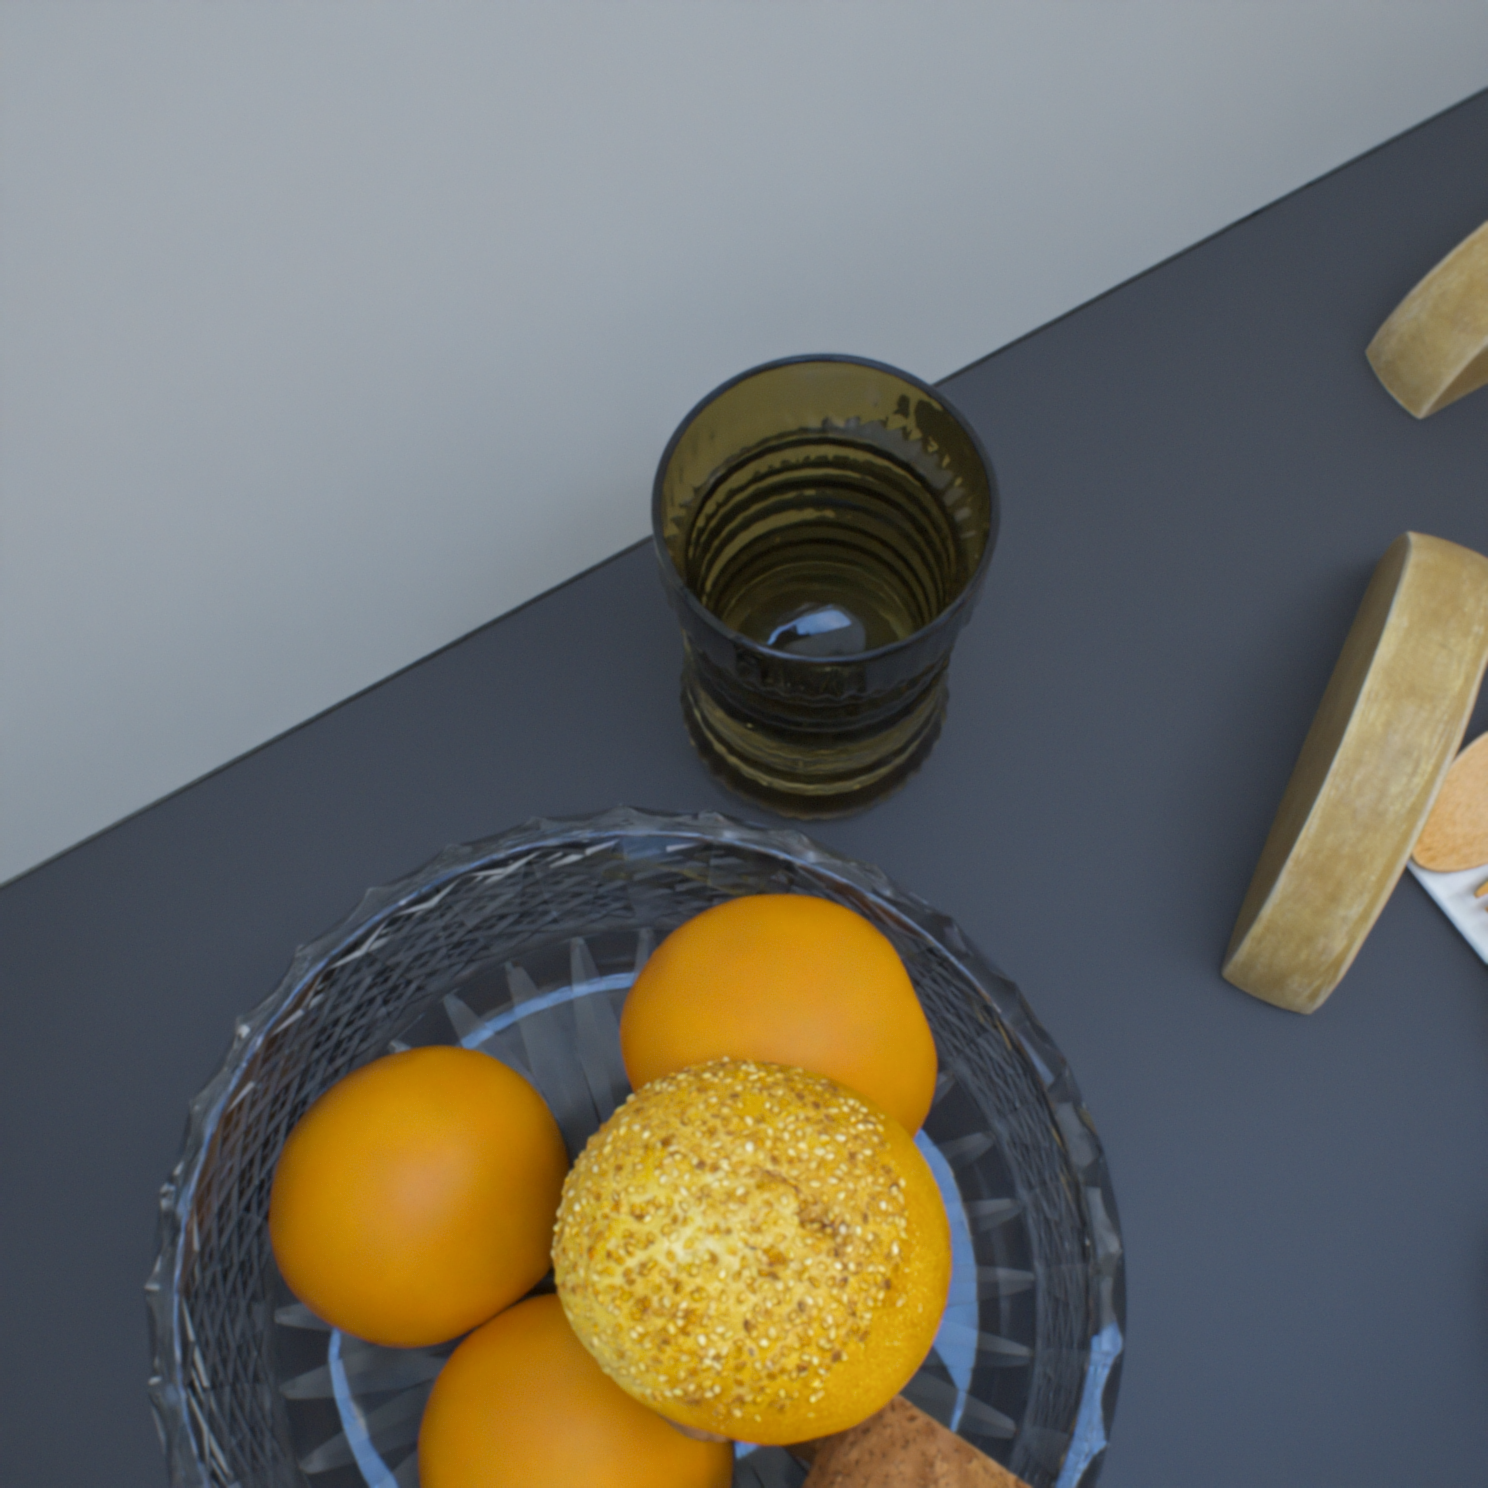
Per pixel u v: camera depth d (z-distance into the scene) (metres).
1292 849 0.461
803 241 0.456
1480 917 0.498
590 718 0.529
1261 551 0.543
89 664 0.445
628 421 0.484
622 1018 0.413
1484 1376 0.466
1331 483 0.550
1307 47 0.509
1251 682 0.529
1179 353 0.565
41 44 0.289
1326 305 0.570
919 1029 0.401
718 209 0.425
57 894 0.515
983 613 0.538
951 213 0.482
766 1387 0.334
